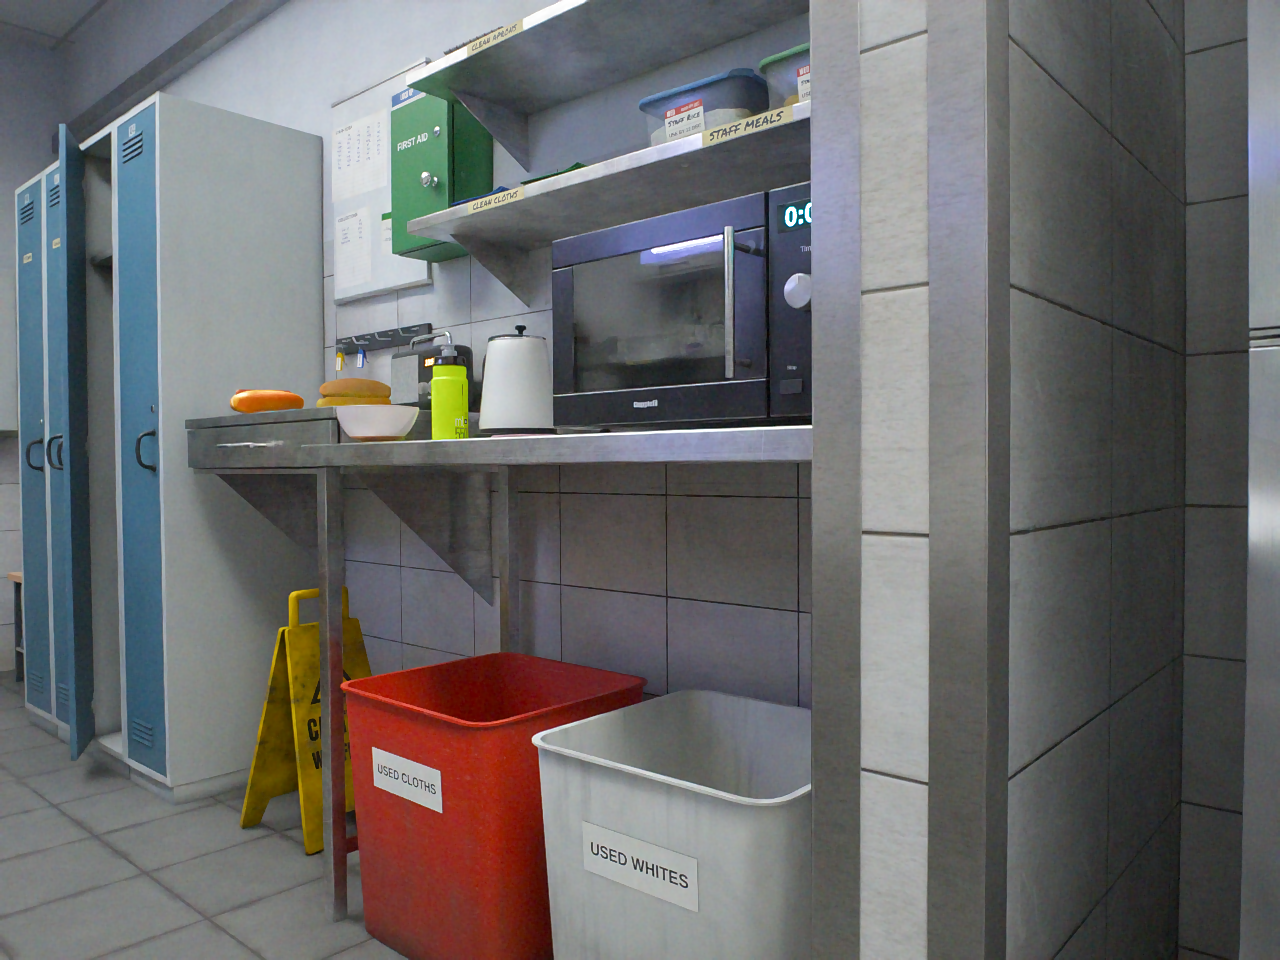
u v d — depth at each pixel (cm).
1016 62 75.4
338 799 174.9
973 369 71.4
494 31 176.8
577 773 129.4
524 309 209.3
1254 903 55.0
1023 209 76.8
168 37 332.8
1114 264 97.5
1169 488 117.4
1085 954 92.9
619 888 125.6
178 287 234.6
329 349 263.9
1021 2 76.3
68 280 247.7
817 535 80.7
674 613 182.4
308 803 207.5
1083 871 91.8
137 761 249.1
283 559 256.8
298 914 177.7
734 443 108.2
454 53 179.0
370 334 247.4
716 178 155.3
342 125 254.2
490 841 146.3
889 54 75.5
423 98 210.6
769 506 167.3
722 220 116.5
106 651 275.8
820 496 80.5
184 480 236.4
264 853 206.2
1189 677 123.7
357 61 251.8
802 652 163.4
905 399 75.3
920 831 75.2
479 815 145.8
